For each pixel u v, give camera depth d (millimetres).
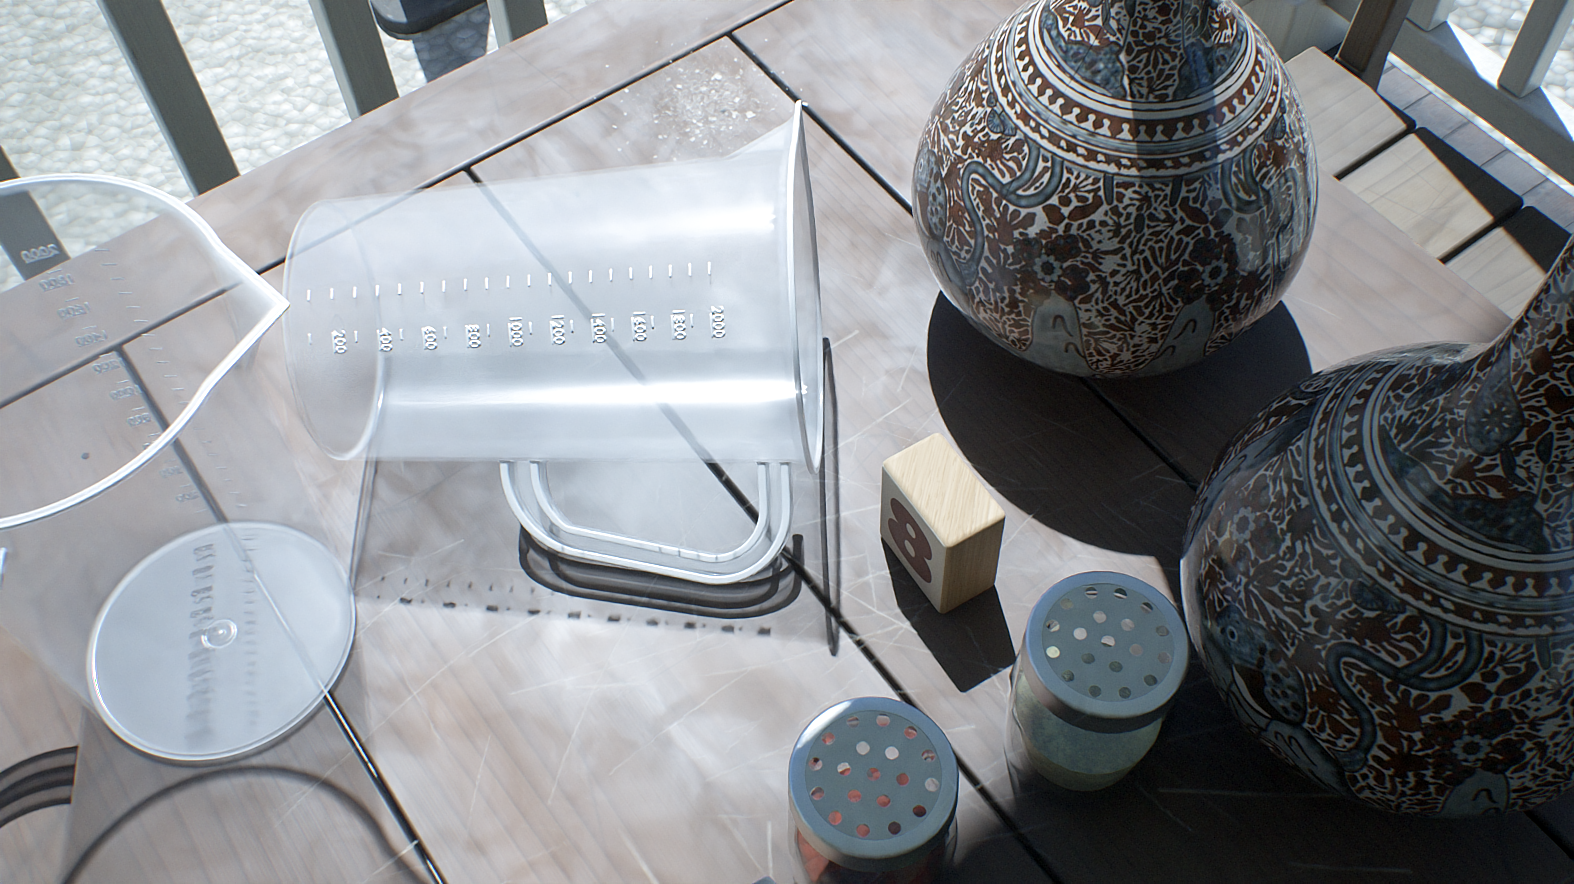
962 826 638
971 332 775
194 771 662
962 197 677
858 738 564
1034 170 647
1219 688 600
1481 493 508
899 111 858
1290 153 659
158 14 1020
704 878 630
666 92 872
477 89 878
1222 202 641
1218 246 649
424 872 635
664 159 845
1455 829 631
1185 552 615
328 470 742
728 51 888
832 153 843
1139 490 722
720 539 715
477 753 662
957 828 637
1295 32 1842
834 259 803
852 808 550
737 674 678
